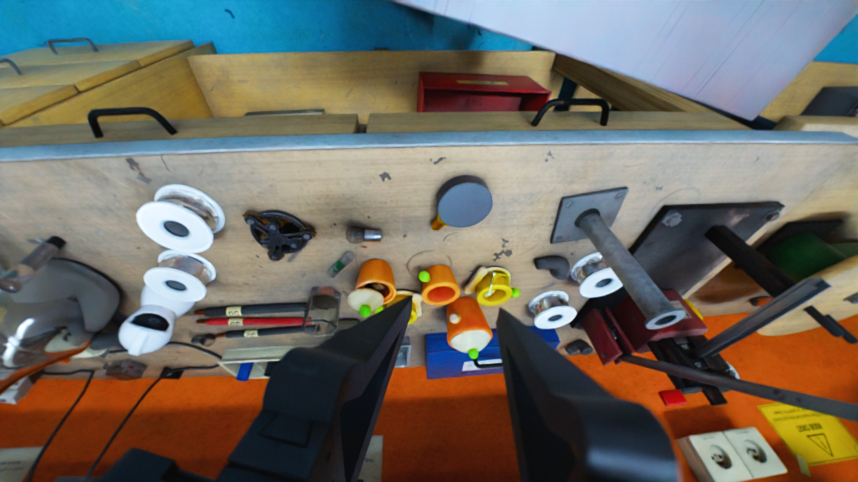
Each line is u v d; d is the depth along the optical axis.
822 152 0.312
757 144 0.301
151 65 0.666
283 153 0.275
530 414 0.097
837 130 0.381
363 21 0.894
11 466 0.524
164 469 0.055
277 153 0.275
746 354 0.719
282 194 0.308
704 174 0.325
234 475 0.055
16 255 0.347
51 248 0.319
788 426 0.593
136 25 0.852
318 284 0.427
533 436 0.092
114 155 0.265
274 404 0.067
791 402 0.242
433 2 0.175
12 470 0.520
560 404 0.070
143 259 0.366
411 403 0.641
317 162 0.284
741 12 0.186
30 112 0.433
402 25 0.909
